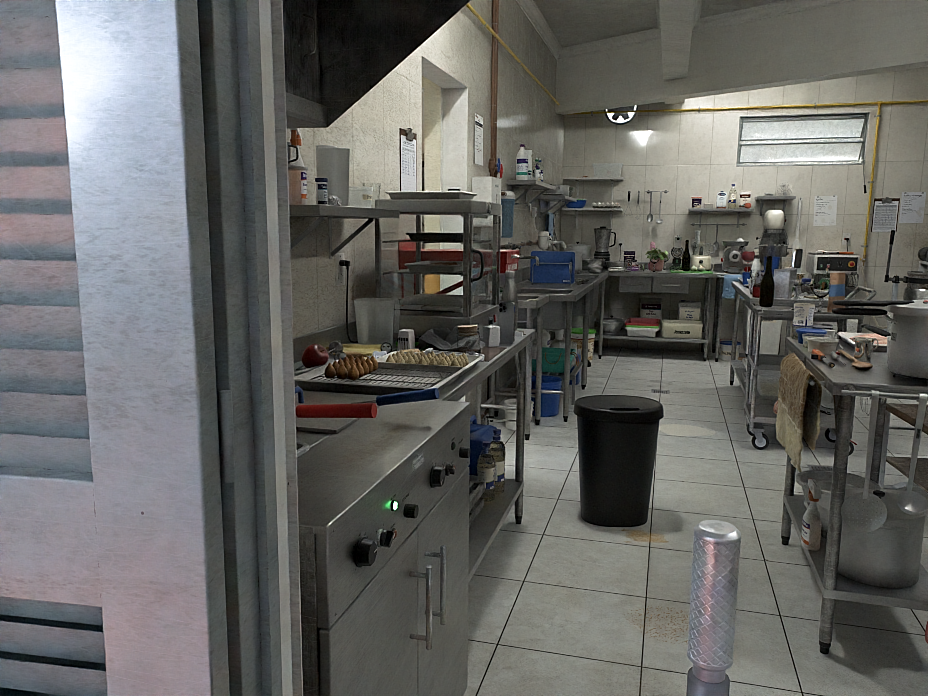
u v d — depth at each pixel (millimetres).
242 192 732
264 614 804
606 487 3327
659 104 7927
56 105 684
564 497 3730
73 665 835
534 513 3519
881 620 2597
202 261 681
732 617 1065
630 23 6462
